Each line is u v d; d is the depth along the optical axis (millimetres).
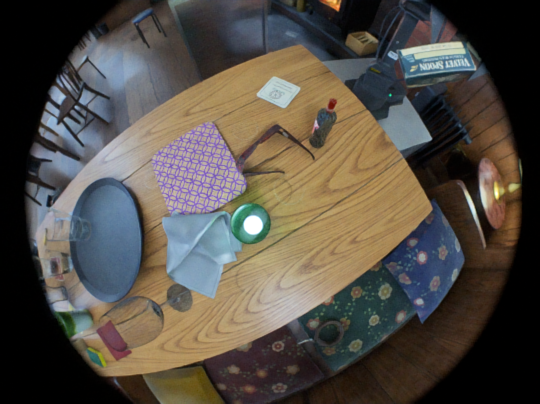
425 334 470
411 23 269
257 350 561
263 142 438
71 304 341
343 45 1342
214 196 420
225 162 437
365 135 461
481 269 476
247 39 835
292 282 386
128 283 371
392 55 398
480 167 582
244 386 517
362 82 544
